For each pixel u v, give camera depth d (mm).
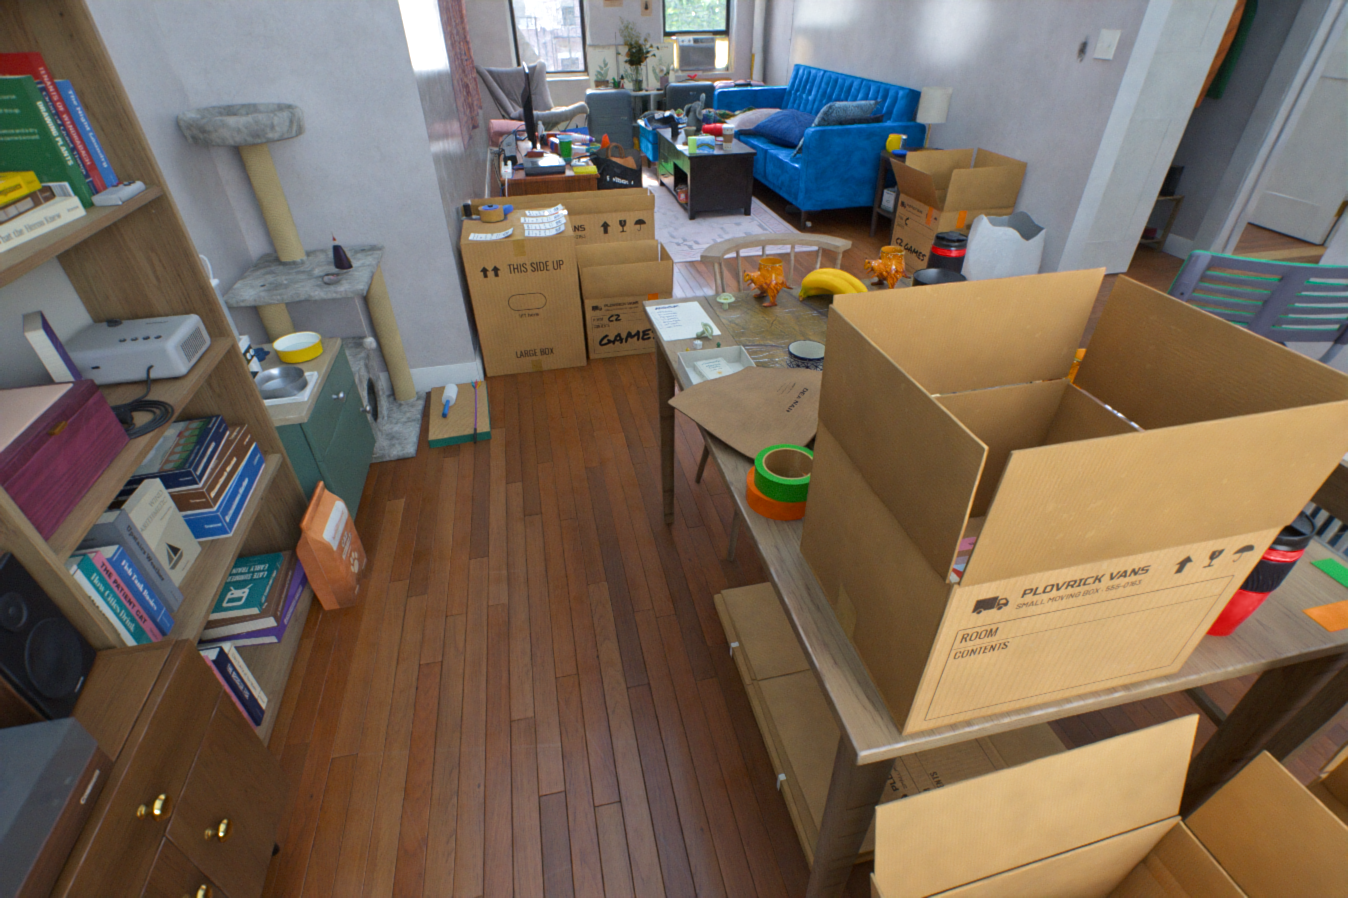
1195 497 559
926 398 553
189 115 1976
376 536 2084
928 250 3752
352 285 2074
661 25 6607
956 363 812
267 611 1642
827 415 770
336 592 1805
